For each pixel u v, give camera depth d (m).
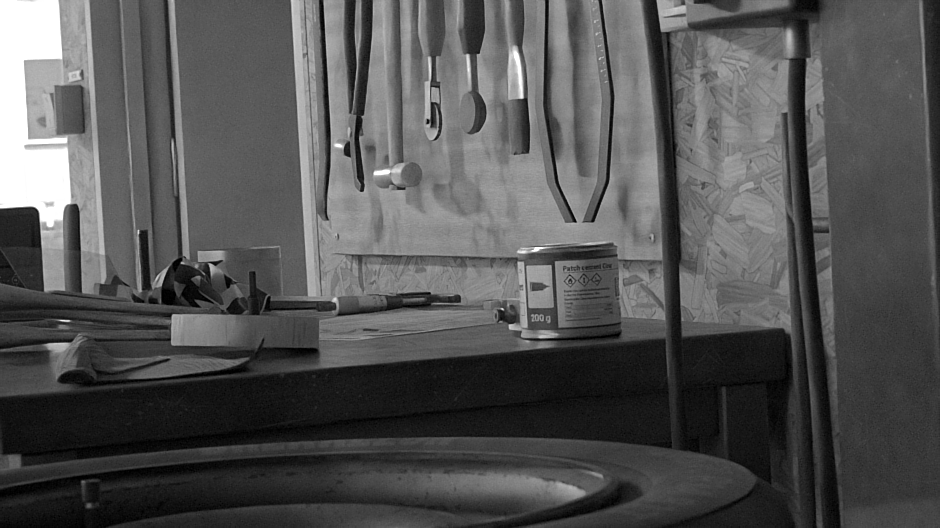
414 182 2.415
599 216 2.112
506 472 1.404
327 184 2.648
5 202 12.354
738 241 1.924
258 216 3.768
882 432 1.451
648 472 1.312
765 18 1.526
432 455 1.454
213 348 1.984
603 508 1.220
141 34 3.739
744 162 1.907
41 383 1.708
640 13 2.017
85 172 3.792
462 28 2.250
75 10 3.783
